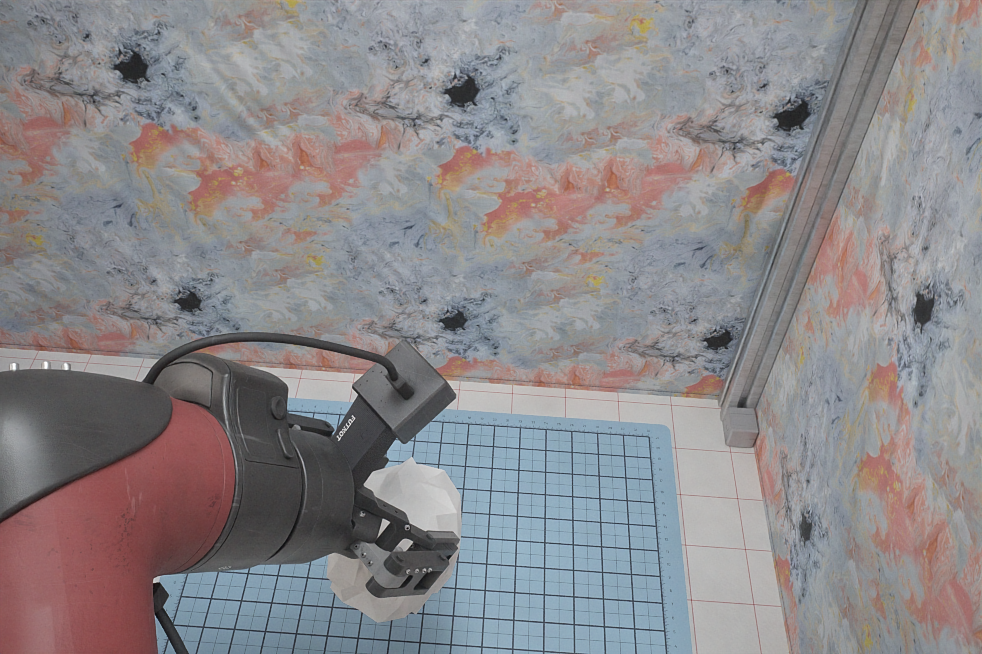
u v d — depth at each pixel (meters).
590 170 0.793
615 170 0.792
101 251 0.887
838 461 0.729
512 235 0.848
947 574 0.551
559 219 0.832
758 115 0.748
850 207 0.742
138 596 0.380
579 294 0.896
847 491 0.707
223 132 0.784
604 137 0.770
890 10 0.657
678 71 0.724
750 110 0.745
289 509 0.488
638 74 0.727
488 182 0.808
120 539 0.379
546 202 0.820
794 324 0.856
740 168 0.785
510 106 0.753
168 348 0.979
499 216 0.833
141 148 0.800
